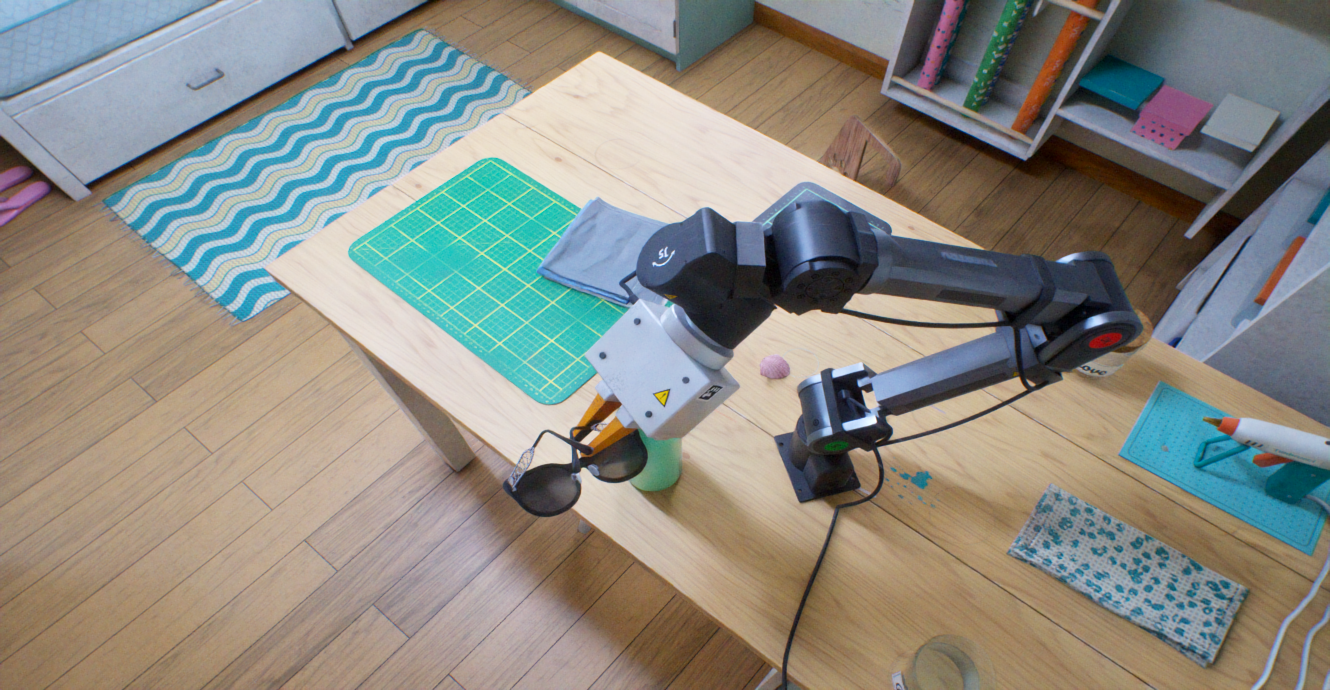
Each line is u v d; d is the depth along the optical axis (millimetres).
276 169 2220
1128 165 2150
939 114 2203
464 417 955
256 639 1533
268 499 1690
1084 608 839
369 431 1781
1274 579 858
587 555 1633
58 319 1938
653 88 1286
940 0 2127
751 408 966
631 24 2420
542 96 1273
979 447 941
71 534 1643
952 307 1052
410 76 2444
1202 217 1924
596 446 653
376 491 1703
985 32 2125
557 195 1151
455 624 1554
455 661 1516
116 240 2077
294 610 1564
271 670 1502
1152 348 1020
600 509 894
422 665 1511
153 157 2246
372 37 2553
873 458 932
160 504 1681
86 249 2060
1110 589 843
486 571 1612
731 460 929
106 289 1990
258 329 1928
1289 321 981
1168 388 984
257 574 1602
